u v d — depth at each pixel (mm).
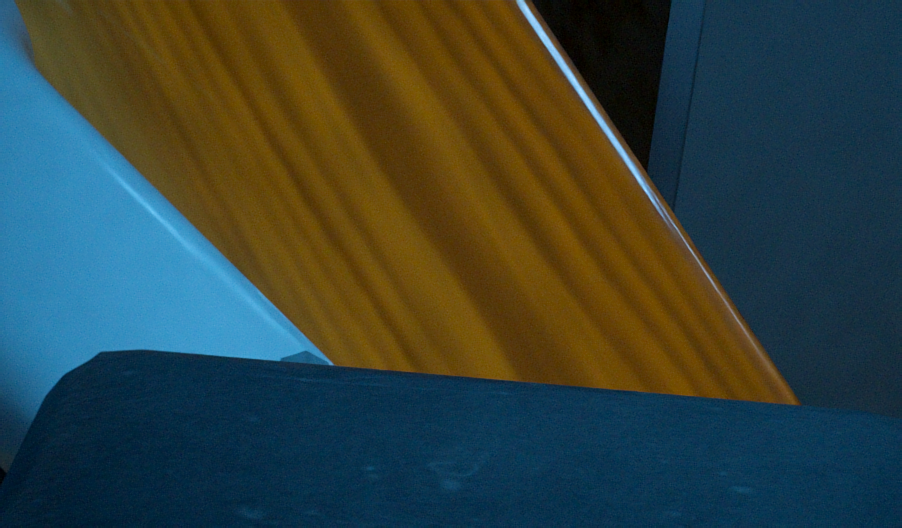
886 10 948
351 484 77
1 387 373
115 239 387
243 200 476
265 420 81
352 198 479
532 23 517
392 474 78
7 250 383
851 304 1081
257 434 80
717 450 83
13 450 376
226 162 482
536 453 81
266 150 486
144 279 382
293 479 77
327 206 477
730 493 80
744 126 948
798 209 1007
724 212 979
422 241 473
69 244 385
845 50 951
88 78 495
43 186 393
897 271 1083
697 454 83
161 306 379
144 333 375
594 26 965
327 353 452
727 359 460
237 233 470
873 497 81
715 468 82
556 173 488
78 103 490
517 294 466
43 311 376
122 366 85
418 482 78
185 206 474
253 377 85
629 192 487
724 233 989
